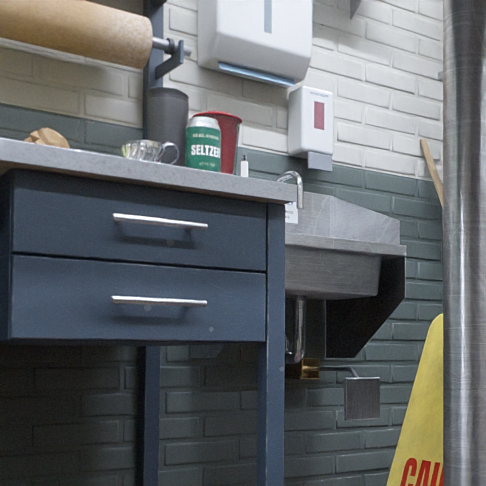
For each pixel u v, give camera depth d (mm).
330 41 2568
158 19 2178
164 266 1521
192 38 2287
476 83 602
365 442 2601
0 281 1417
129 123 2169
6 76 1990
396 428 2685
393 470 988
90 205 1441
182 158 1721
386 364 2667
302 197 2236
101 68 2130
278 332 1663
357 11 2637
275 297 1661
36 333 1380
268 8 2278
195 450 2248
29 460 1988
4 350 1961
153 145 1596
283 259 1676
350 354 2409
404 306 2715
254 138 2392
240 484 2332
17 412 1975
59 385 2035
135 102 2181
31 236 1380
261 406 1657
